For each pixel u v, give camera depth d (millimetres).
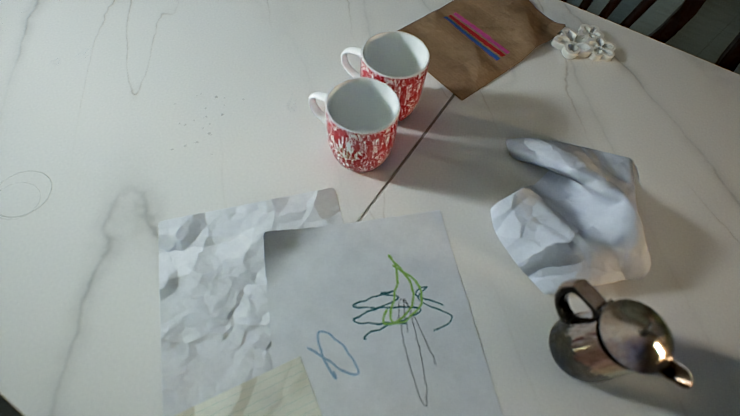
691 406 388
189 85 539
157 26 588
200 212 452
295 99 539
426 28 618
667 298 439
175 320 394
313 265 430
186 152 488
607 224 446
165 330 389
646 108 573
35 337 380
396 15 634
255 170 483
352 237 448
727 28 1488
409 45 491
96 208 446
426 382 383
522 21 626
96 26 580
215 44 578
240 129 510
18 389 359
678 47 1625
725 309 437
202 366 376
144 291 407
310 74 562
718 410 388
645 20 1615
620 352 310
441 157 509
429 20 625
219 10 613
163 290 407
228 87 541
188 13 605
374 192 479
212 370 375
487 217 472
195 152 489
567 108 563
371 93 460
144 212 447
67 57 548
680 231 480
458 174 499
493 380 388
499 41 619
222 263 424
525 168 510
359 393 374
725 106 585
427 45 604
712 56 1584
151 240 433
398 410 369
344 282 423
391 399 373
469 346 401
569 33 631
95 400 359
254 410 362
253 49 578
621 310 324
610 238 428
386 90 442
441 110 548
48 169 465
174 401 362
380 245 446
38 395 358
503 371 392
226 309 402
